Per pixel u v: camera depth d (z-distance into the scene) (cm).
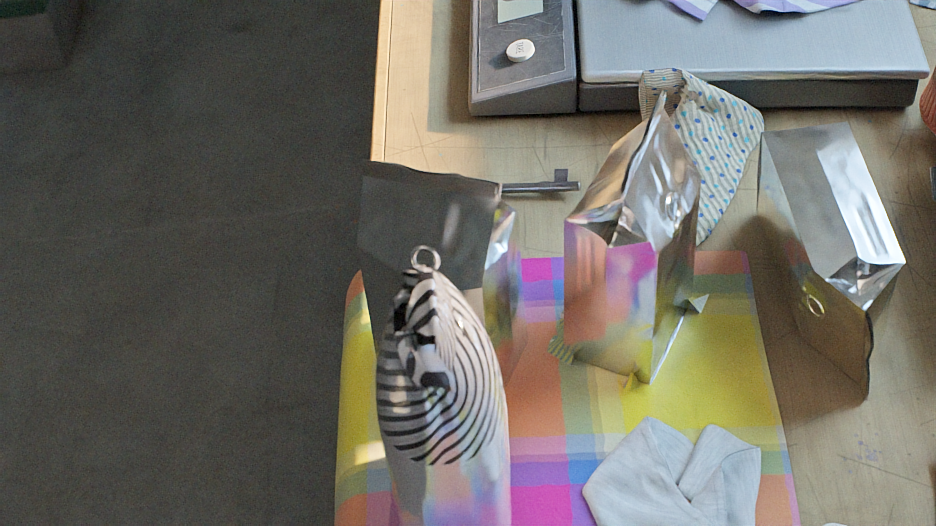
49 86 247.2
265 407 203.3
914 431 91.7
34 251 222.2
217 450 198.7
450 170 106.1
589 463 89.9
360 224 82.8
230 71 248.8
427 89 111.7
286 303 215.3
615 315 88.8
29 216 227.0
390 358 72.6
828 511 88.0
